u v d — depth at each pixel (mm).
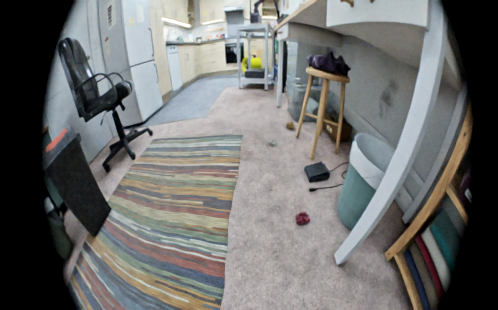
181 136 1112
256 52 3464
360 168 385
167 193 648
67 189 193
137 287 288
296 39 976
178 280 357
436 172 243
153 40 1415
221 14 3042
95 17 513
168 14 1890
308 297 334
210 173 773
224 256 447
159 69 1691
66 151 191
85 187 313
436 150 267
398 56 328
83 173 304
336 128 973
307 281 373
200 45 3212
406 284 207
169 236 476
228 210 597
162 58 1729
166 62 1864
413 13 75
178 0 2119
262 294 356
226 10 2906
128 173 741
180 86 2461
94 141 878
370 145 481
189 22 2959
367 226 267
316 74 662
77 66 332
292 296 344
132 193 616
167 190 663
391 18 127
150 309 253
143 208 556
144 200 594
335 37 852
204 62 3463
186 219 548
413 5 68
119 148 868
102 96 554
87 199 320
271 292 359
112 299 202
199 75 3593
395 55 342
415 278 186
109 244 356
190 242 473
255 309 321
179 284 348
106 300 183
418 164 388
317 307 305
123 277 288
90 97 528
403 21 102
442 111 213
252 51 3444
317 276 380
